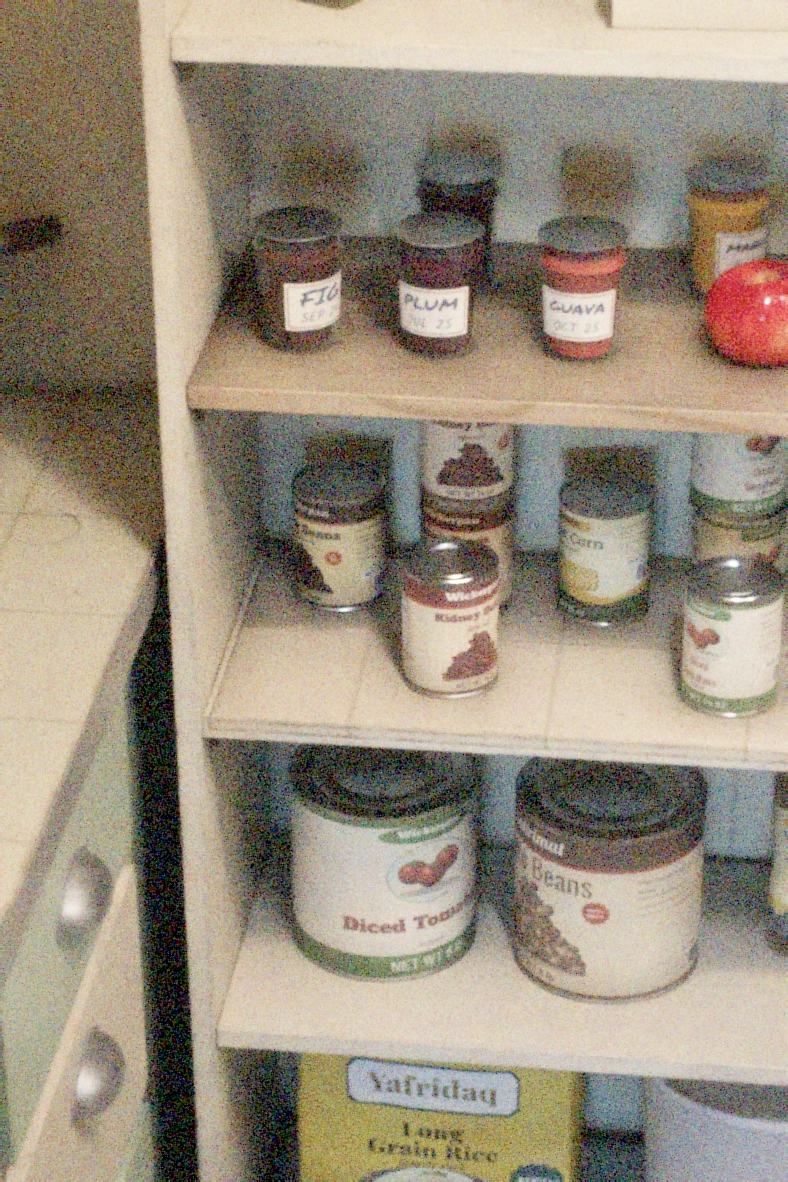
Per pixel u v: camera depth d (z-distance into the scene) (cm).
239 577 262.7
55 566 241.3
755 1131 267.1
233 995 268.1
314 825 264.0
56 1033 225.0
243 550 263.9
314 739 247.8
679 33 218.6
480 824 288.1
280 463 271.1
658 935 264.1
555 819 261.1
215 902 260.4
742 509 252.6
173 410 233.9
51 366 268.9
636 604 259.9
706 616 243.5
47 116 257.0
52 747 218.7
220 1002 266.0
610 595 258.3
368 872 263.8
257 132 255.5
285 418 268.8
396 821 261.0
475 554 249.4
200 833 253.6
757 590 244.1
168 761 272.6
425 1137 279.9
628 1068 261.0
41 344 267.9
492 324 242.1
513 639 258.3
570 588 259.3
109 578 239.6
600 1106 303.4
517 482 269.3
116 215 260.9
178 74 223.3
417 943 268.1
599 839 257.9
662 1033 263.2
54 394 267.7
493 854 286.4
